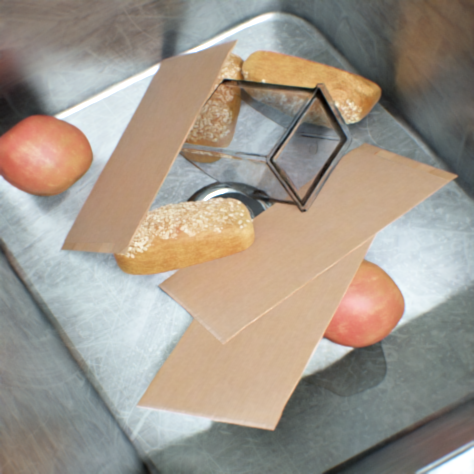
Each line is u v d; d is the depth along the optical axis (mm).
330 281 613
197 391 583
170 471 656
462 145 669
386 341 674
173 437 665
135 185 685
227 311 635
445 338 670
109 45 726
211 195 736
